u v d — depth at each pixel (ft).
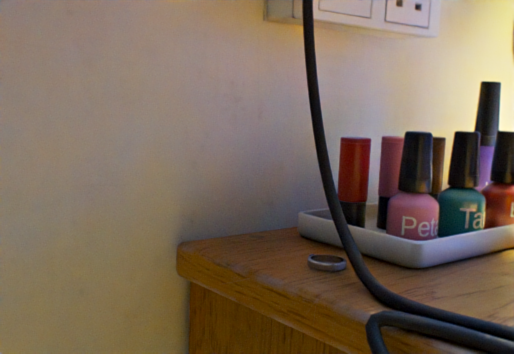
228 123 1.393
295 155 1.532
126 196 1.258
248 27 1.392
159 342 1.354
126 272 1.280
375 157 1.721
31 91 1.112
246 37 1.392
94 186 1.211
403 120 1.776
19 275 1.142
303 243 1.305
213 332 1.255
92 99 1.186
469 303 0.963
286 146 1.510
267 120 1.462
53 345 1.201
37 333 1.178
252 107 1.429
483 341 0.772
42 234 1.159
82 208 1.202
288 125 1.505
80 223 1.203
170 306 1.359
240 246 1.257
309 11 1.201
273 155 1.488
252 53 1.409
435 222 1.214
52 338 1.198
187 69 1.308
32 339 1.174
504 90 2.088
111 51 1.197
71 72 1.153
